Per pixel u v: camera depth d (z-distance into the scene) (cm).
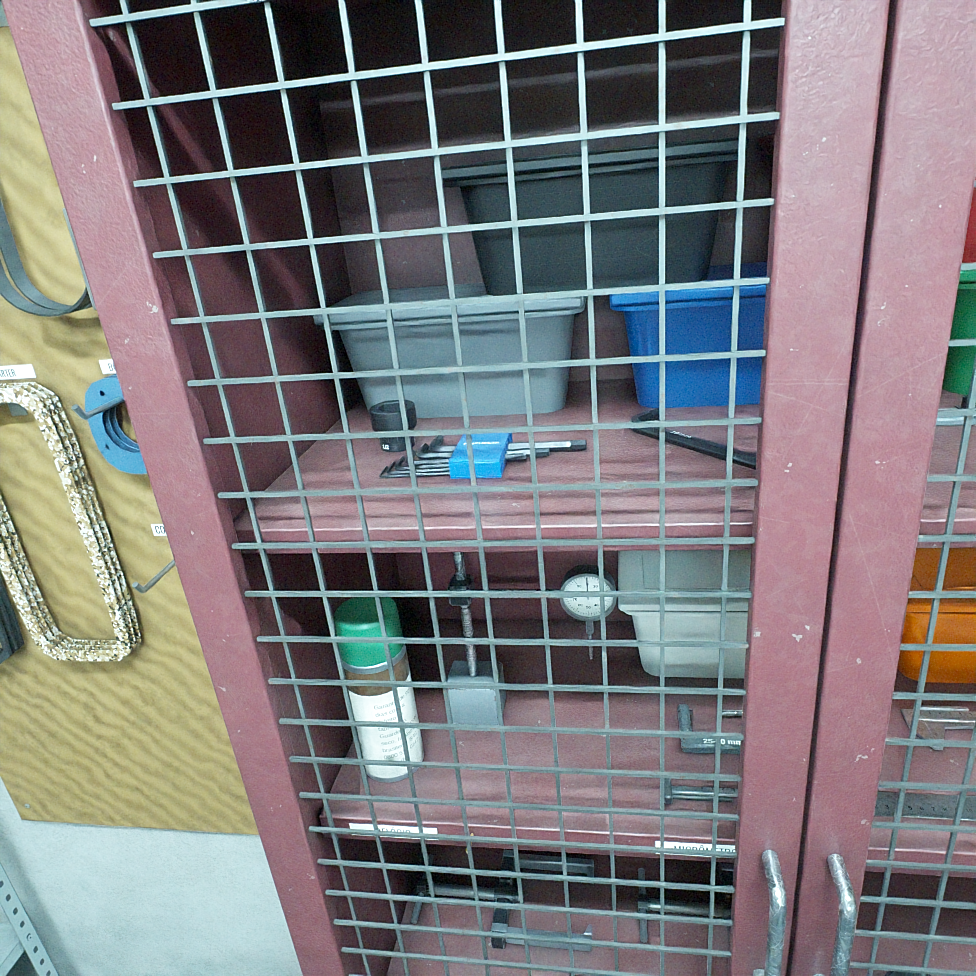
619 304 67.7
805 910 56.9
